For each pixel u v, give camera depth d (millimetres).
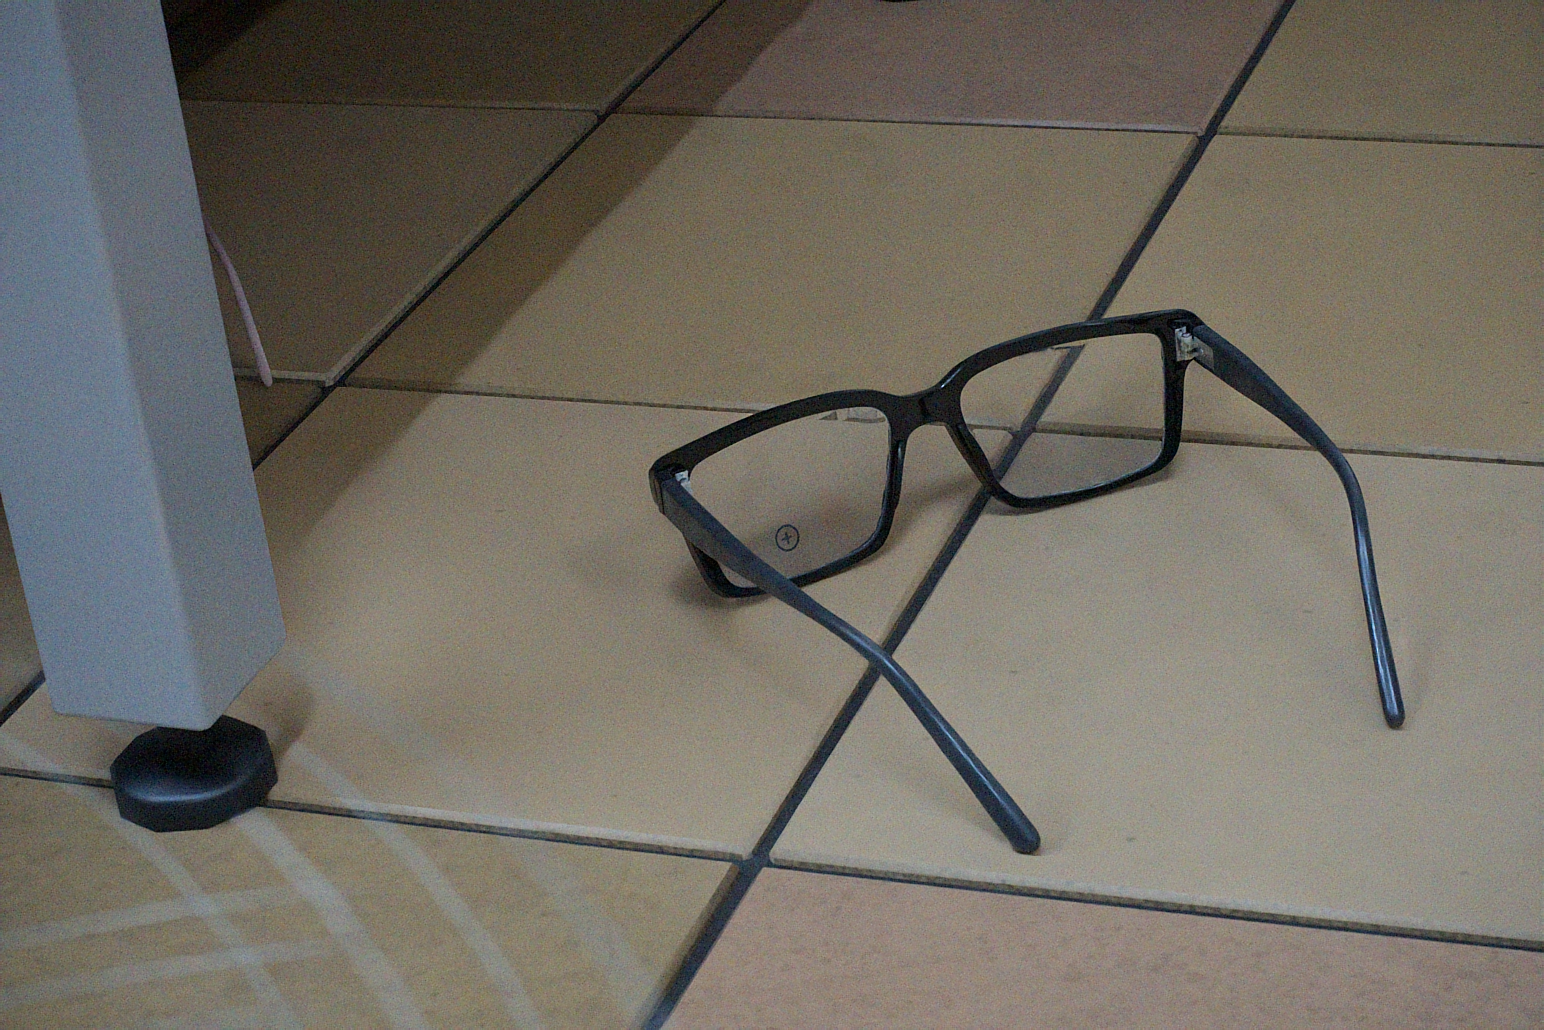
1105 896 699
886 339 940
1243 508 834
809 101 1104
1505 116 1032
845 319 954
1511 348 895
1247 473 849
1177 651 778
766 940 696
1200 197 1003
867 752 754
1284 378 893
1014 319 943
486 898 719
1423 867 692
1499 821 704
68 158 672
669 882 718
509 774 762
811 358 934
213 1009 694
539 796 753
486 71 1160
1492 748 728
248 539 745
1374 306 926
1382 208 982
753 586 816
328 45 1202
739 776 751
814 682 783
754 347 944
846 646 796
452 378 948
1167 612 794
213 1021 690
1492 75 1063
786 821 739
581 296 987
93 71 672
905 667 785
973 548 830
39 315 694
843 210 1022
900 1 1177
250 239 1052
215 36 1224
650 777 755
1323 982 662
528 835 745
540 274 1005
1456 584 790
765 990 680
